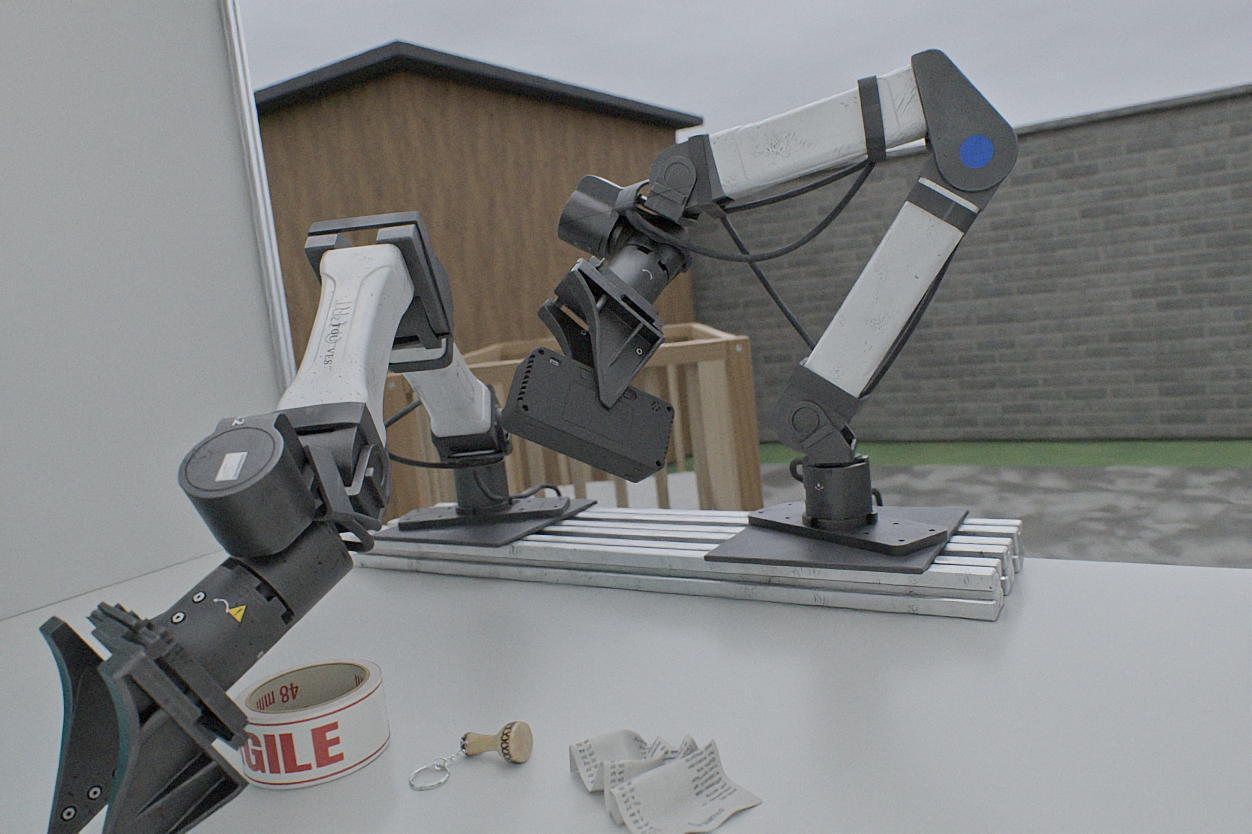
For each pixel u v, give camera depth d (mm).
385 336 703
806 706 607
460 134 4117
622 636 772
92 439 1125
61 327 1097
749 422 1869
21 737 697
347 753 579
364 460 589
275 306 1335
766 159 802
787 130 794
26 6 1074
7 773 637
